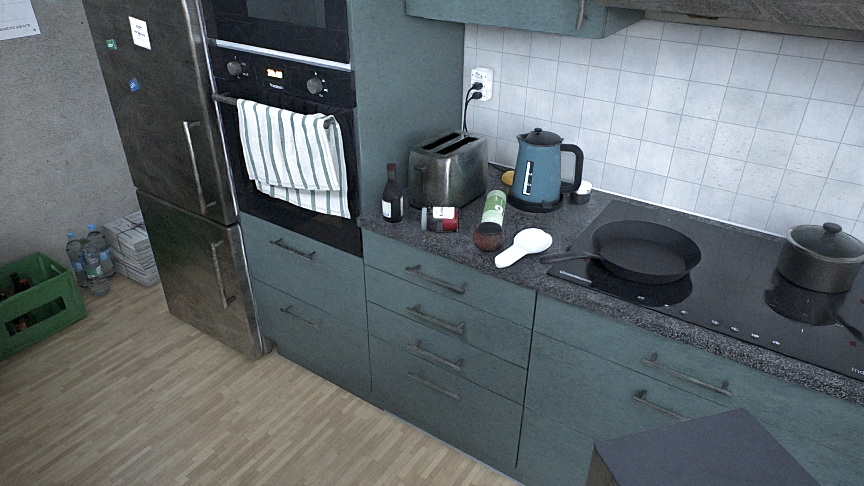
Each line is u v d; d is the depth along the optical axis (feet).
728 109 5.364
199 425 7.362
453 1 5.222
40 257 9.228
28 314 8.757
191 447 7.069
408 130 6.183
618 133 6.041
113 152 9.981
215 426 7.349
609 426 5.230
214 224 7.211
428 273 5.704
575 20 4.691
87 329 8.972
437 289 5.729
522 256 5.173
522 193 5.948
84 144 9.538
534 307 5.136
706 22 5.196
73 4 8.804
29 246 9.283
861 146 4.913
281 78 5.686
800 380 3.995
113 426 7.341
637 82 5.717
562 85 6.160
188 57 6.079
